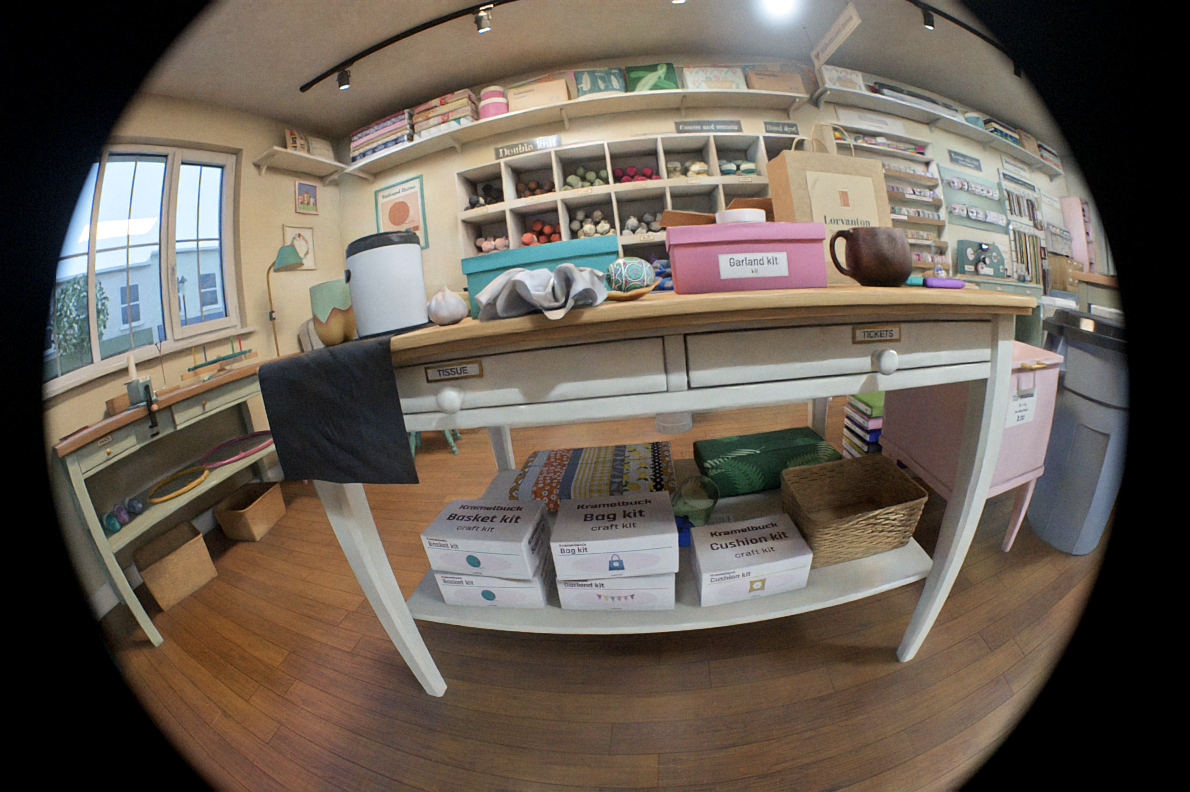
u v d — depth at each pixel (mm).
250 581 1063
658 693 697
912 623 553
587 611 696
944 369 400
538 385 475
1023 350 595
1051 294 1916
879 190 546
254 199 1775
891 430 991
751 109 2174
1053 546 534
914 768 286
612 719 644
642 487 1012
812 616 804
